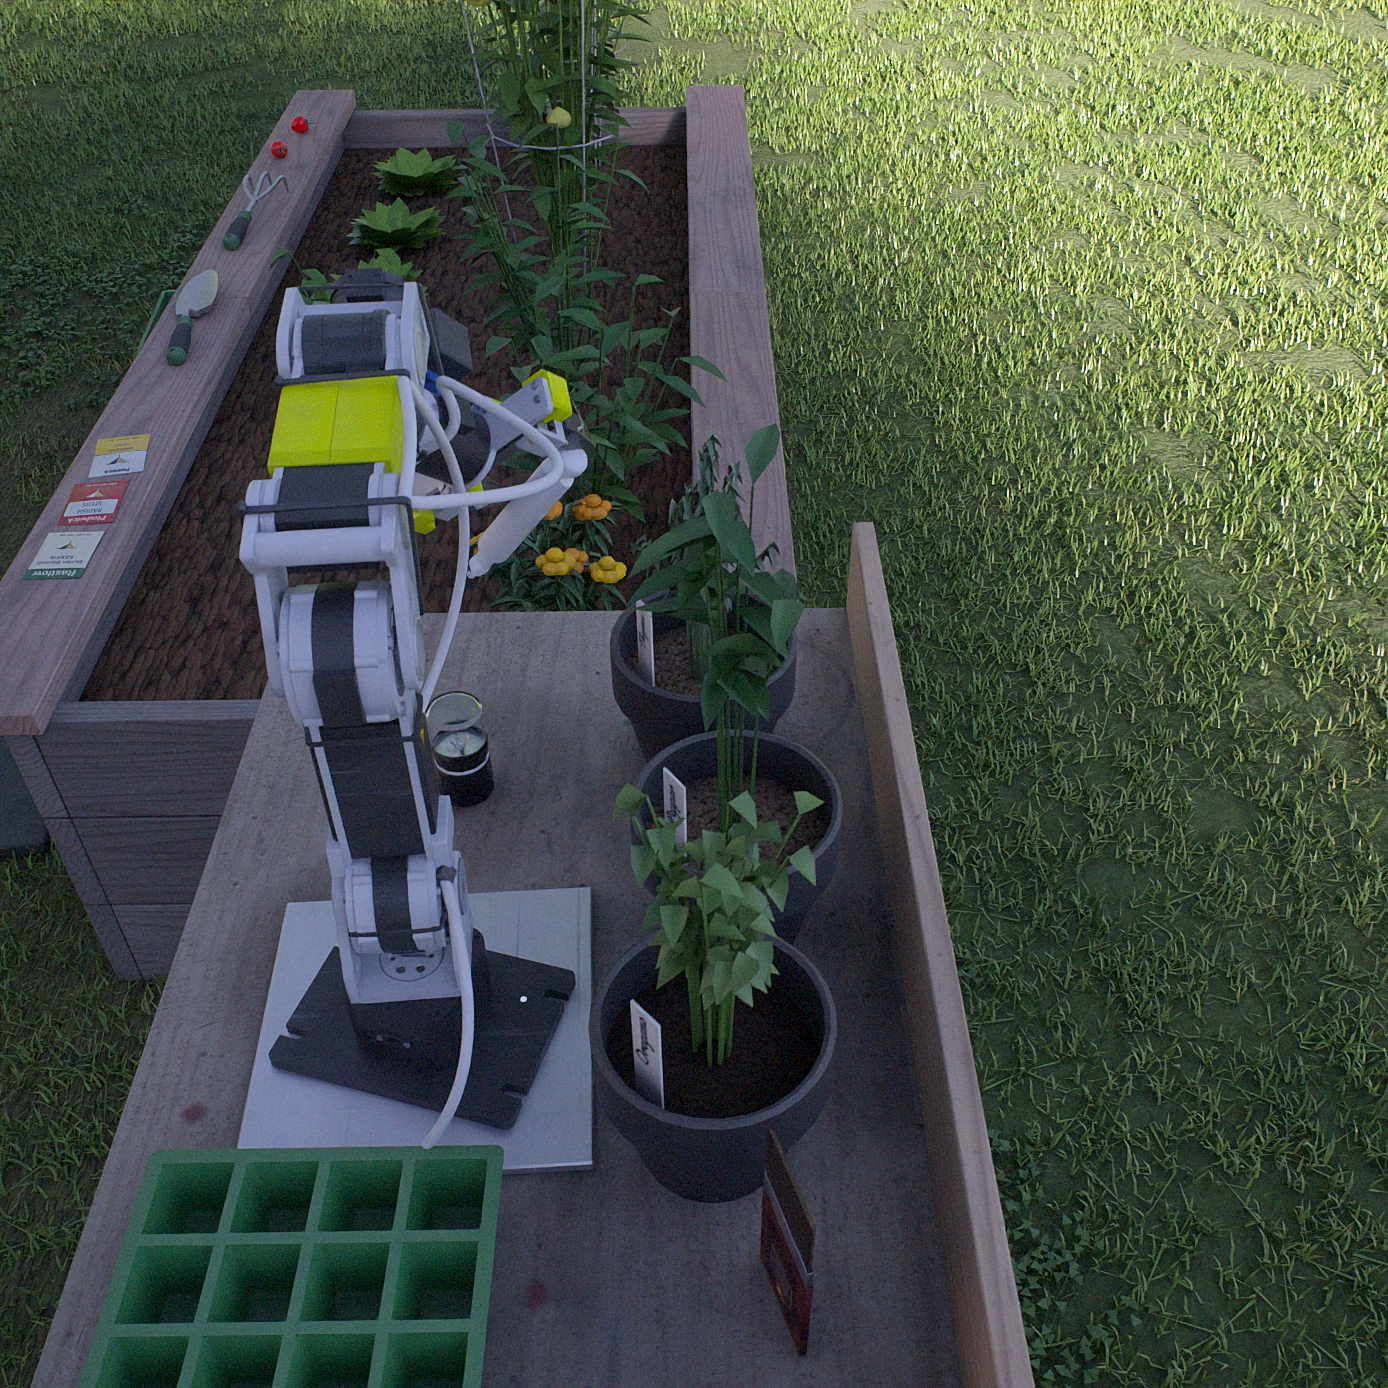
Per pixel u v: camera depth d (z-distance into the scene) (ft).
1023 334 11.850
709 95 10.880
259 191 9.229
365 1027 3.035
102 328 11.953
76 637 5.930
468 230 9.932
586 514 6.031
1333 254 12.982
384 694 2.429
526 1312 2.728
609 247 9.697
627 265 9.477
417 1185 2.794
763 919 2.541
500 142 11.133
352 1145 2.965
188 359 7.721
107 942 6.654
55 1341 2.693
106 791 5.966
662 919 2.466
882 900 3.503
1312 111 15.854
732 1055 2.797
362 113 11.015
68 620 5.977
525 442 3.146
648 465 7.581
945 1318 2.713
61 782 5.927
